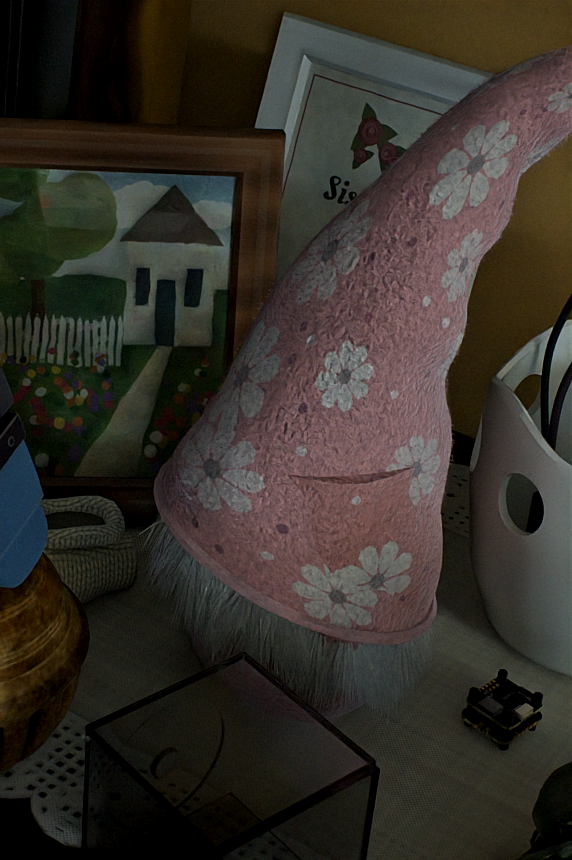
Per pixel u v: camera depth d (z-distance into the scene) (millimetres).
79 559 794
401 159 680
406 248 667
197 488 705
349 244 678
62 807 701
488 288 965
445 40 919
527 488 861
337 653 720
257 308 839
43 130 795
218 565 704
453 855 696
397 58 921
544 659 793
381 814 712
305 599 702
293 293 694
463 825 711
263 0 975
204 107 1029
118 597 822
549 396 842
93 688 764
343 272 679
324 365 682
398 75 926
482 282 966
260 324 708
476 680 793
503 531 766
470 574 864
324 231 694
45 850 680
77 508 814
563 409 850
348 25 950
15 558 646
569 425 856
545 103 661
